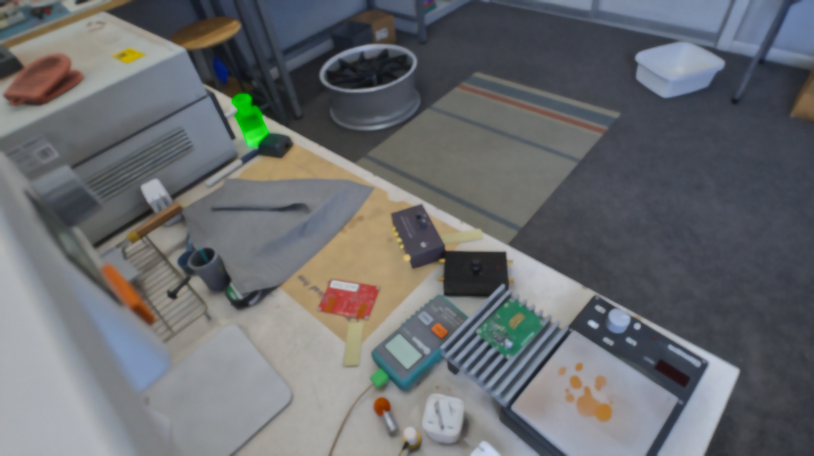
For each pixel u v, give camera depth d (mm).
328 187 827
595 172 1918
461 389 536
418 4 2805
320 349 596
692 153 1935
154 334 164
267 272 697
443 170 2036
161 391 573
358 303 638
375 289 652
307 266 700
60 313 72
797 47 2284
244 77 2646
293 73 2915
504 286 558
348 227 750
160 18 2223
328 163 880
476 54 2810
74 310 82
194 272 716
